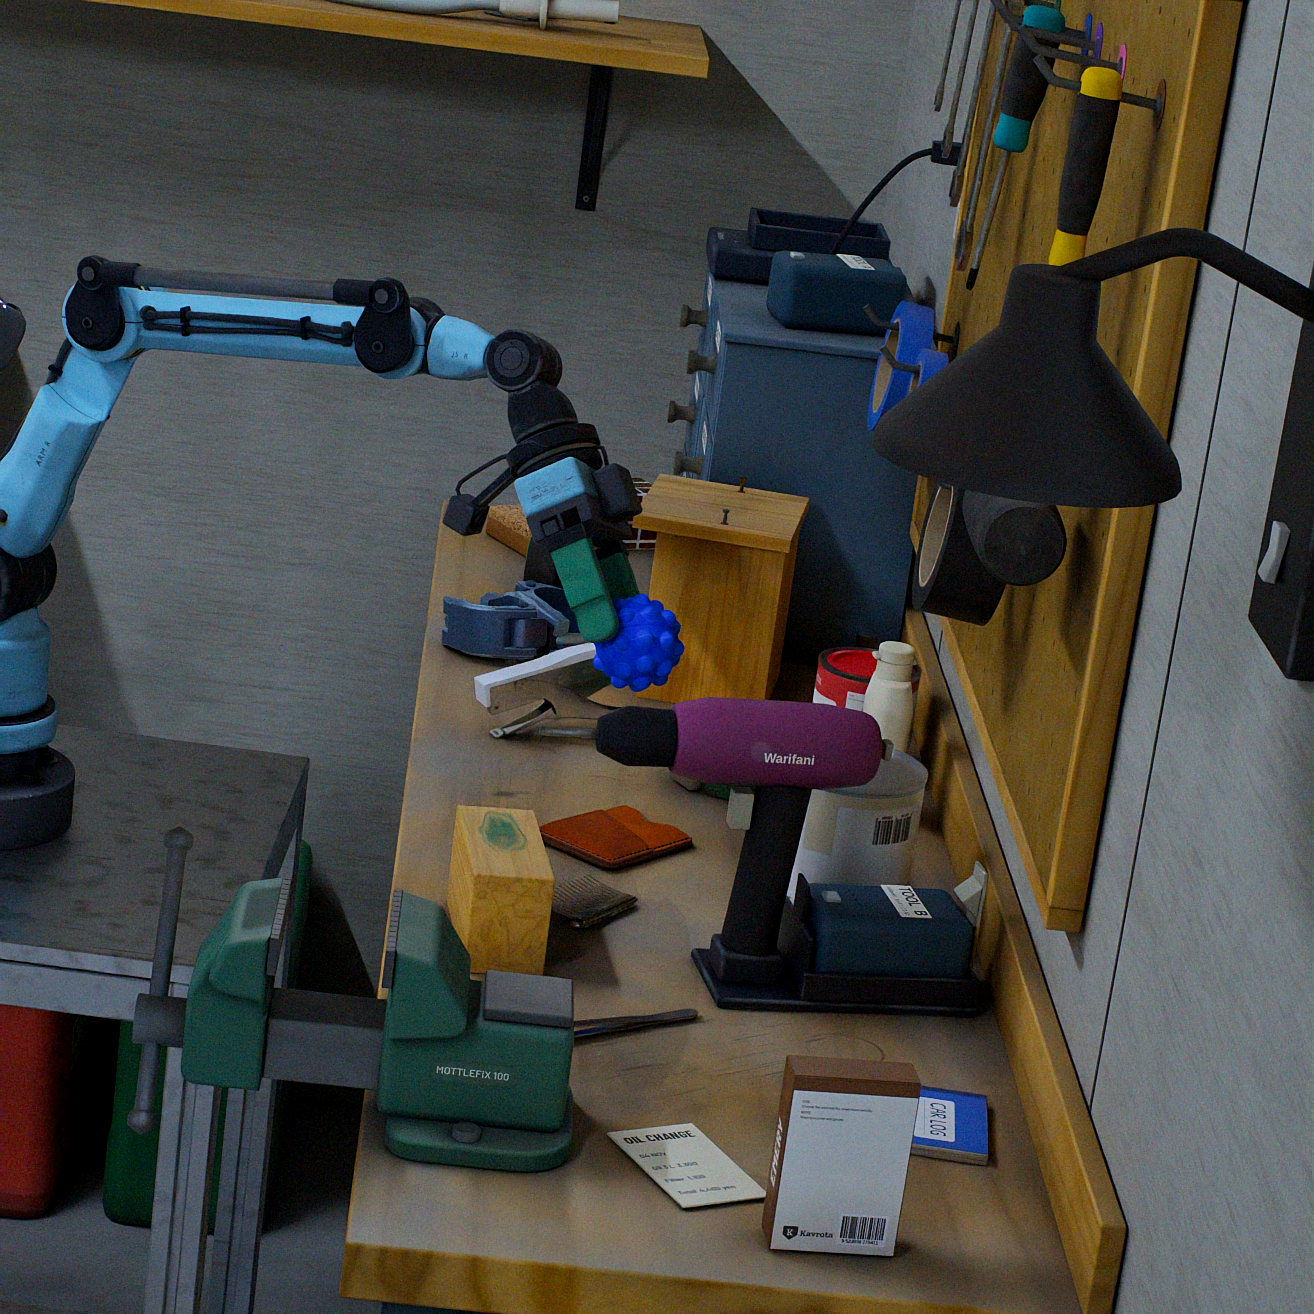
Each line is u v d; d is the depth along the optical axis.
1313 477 1.672
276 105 3.736
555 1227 2.004
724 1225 2.034
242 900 2.091
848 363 3.020
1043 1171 2.148
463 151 3.755
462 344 2.569
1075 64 2.465
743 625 2.922
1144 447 1.660
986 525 2.159
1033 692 2.345
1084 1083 2.142
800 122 3.753
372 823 3.986
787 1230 2.004
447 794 2.668
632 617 2.499
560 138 3.753
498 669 2.979
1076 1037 2.184
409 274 3.795
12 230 3.772
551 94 3.738
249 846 2.877
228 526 3.877
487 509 2.592
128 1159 3.714
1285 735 1.736
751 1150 2.135
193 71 3.724
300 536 3.882
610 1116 2.156
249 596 3.902
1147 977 1.995
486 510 2.592
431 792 2.668
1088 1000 2.159
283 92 3.732
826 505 3.059
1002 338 1.670
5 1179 3.704
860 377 3.024
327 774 3.967
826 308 3.053
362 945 4.032
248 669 3.928
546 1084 2.074
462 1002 2.057
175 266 3.787
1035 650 2.355
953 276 2.982
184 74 3.724
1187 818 1.937
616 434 3.853
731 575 2.911
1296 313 1.678
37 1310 3.263
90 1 3.443
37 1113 3.688
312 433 3.846
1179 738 1.981
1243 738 1.825
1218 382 1.985
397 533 3.883
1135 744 2.104
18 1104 3.681
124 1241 3.709
